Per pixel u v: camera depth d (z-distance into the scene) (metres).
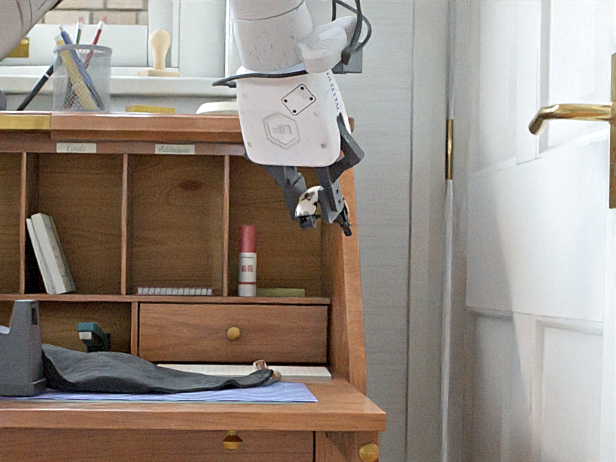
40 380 1.374
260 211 2.023
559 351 1.542
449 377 2.086
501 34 1.791
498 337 1.822
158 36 2.053
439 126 2.060
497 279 1.796
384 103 2.063
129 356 1.538
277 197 2.024
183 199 2.014
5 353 1.334
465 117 1.985
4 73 2.211
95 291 2.013
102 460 1.603
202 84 2.011
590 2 1.415
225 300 1.871
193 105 2.042
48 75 1.936
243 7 1.284
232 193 2.018
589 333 1.446
